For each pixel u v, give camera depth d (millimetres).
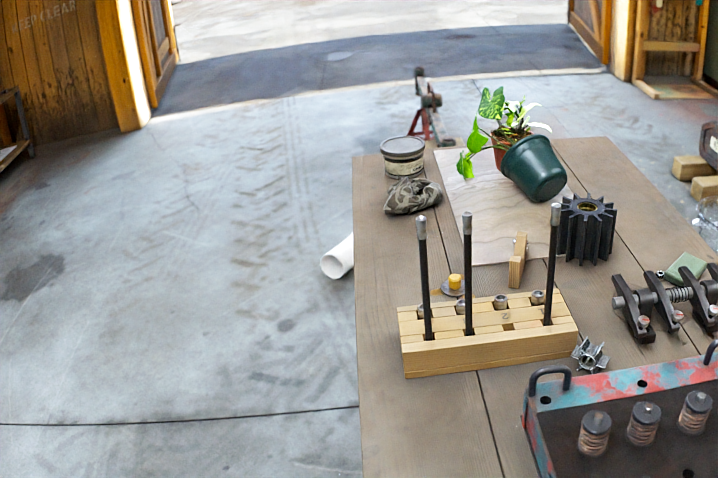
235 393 1796
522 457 623
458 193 1123
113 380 1836
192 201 2917
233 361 1920
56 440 1591
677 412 545
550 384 589
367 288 888
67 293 2274
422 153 1182
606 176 1174
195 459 1572
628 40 4129
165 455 1579
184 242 2578
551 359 746
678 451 506
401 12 6966
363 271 926
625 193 1112
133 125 3943
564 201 929
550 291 707
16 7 3309
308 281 2289
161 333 2046
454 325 742
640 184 1142
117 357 1935
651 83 4311
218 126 3842
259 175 3124
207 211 2814
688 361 603
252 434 1657
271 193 2935
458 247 972
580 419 548
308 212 2749
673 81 4376
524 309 763
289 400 1771
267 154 3361
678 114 3734
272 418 1710
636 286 867
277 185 3008
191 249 2524
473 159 1249
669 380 582
